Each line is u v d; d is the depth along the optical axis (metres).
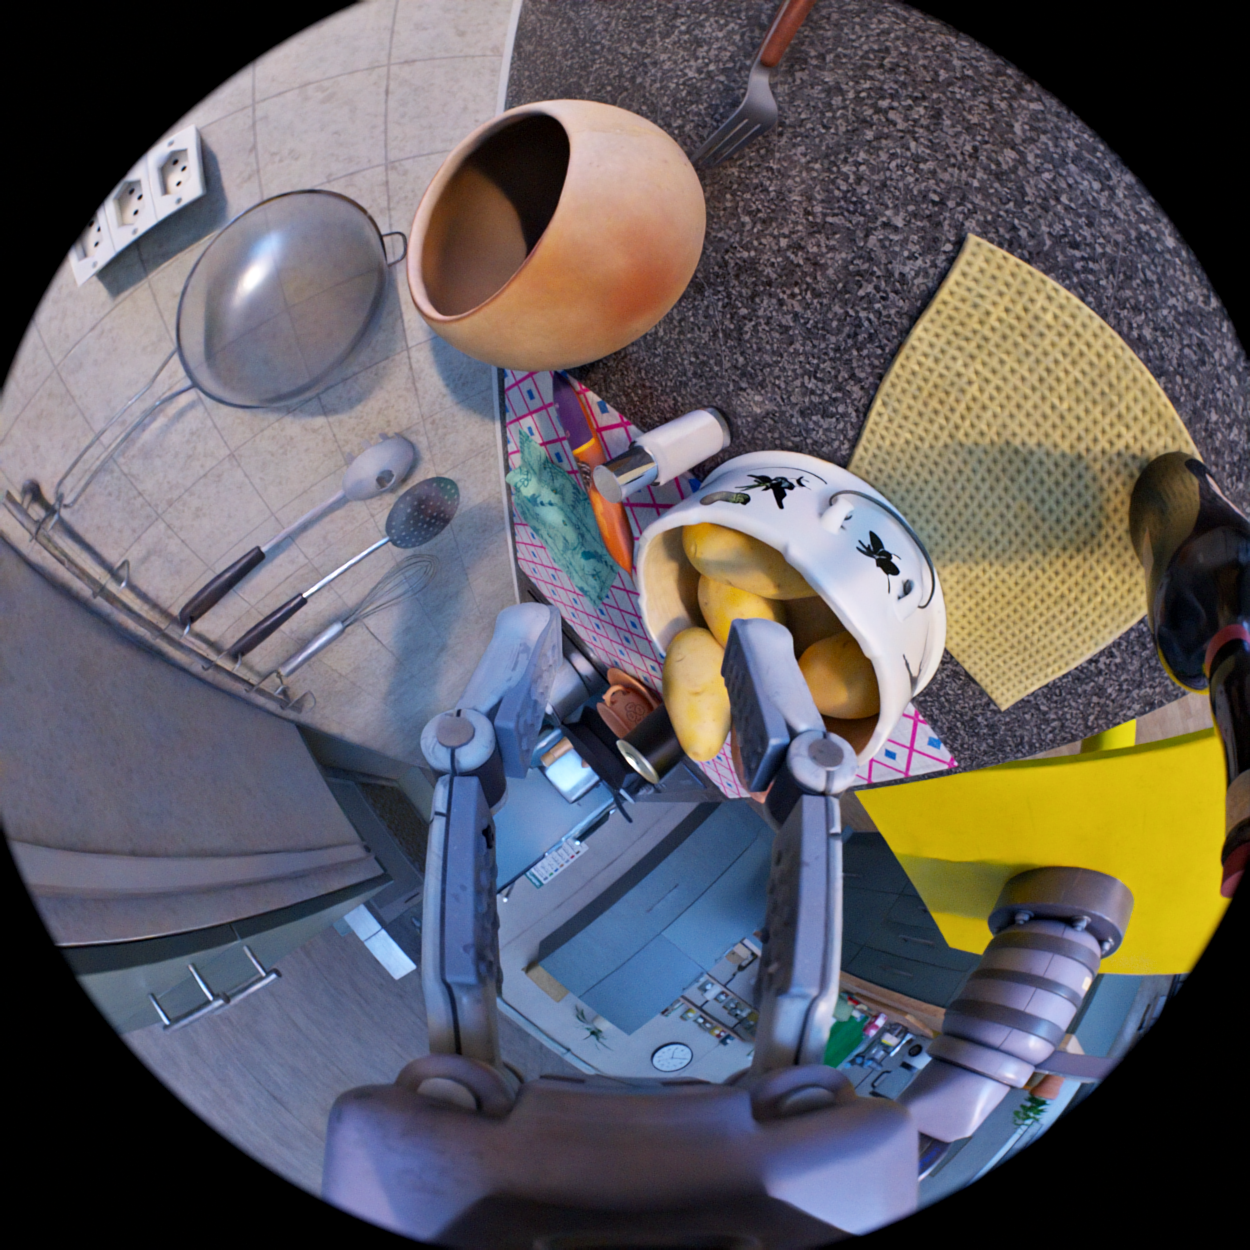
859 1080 2.017
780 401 0.220
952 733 0.246
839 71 0.050
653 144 0.098
